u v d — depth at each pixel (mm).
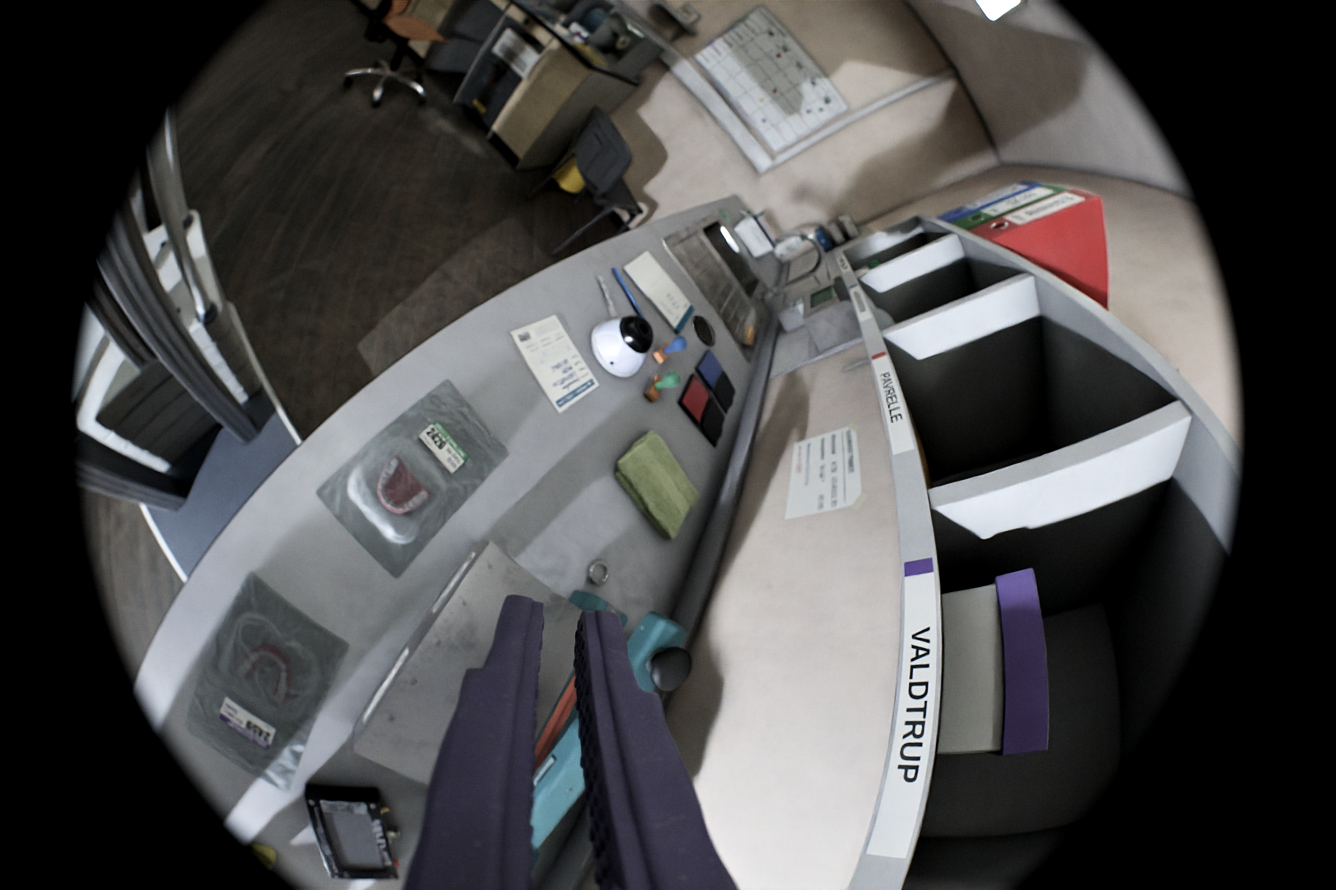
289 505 215
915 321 299
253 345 621
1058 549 129
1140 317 183
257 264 621
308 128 709
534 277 547
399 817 148
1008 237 283
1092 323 122
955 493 155
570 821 276
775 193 1844
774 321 1348
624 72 1356
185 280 163
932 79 877
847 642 341
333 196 872
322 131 777
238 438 435
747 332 1088
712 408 821
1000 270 267
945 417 345
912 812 53
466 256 1386
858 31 875
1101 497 93
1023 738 57
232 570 145
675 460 641
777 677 364
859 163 1482
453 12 915
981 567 173
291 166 682
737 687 386
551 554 436
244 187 511
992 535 152
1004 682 86
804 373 925
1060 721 90
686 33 1227
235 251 535
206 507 350
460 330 423
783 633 415
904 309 481
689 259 1030
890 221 1456
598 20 1082
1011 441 311
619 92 1552
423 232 1224
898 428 222
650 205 2209
